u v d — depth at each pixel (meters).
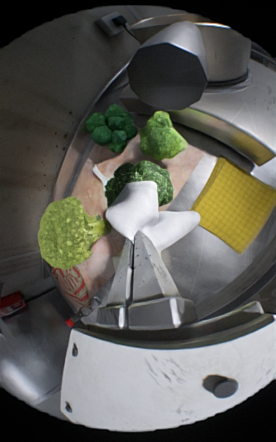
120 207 0.103
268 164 0.113
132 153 0.261
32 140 0.200
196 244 0.208
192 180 0.202
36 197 0.327
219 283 0.182
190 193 0.207
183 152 0.202
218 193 0.173
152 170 0.148
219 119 0.105
